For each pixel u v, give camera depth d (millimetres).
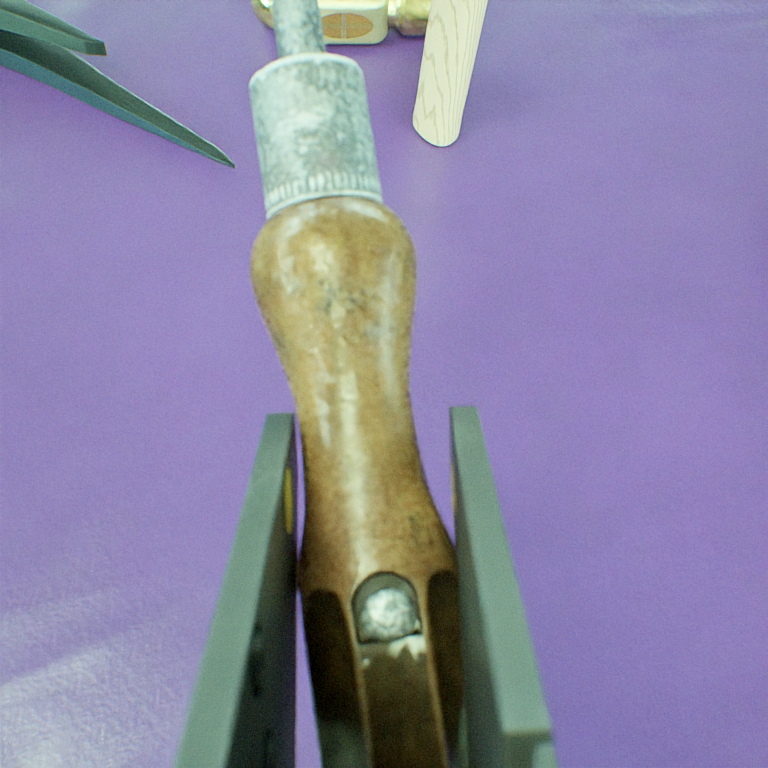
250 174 435
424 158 450
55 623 336
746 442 396
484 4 383
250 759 98
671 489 383
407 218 432
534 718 88
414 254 152
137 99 437
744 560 372
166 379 384
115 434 371
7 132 433
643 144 467
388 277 145
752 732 342
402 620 137
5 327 388
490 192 444
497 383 398
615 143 465
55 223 413
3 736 318
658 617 358
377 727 136
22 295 395
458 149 454
